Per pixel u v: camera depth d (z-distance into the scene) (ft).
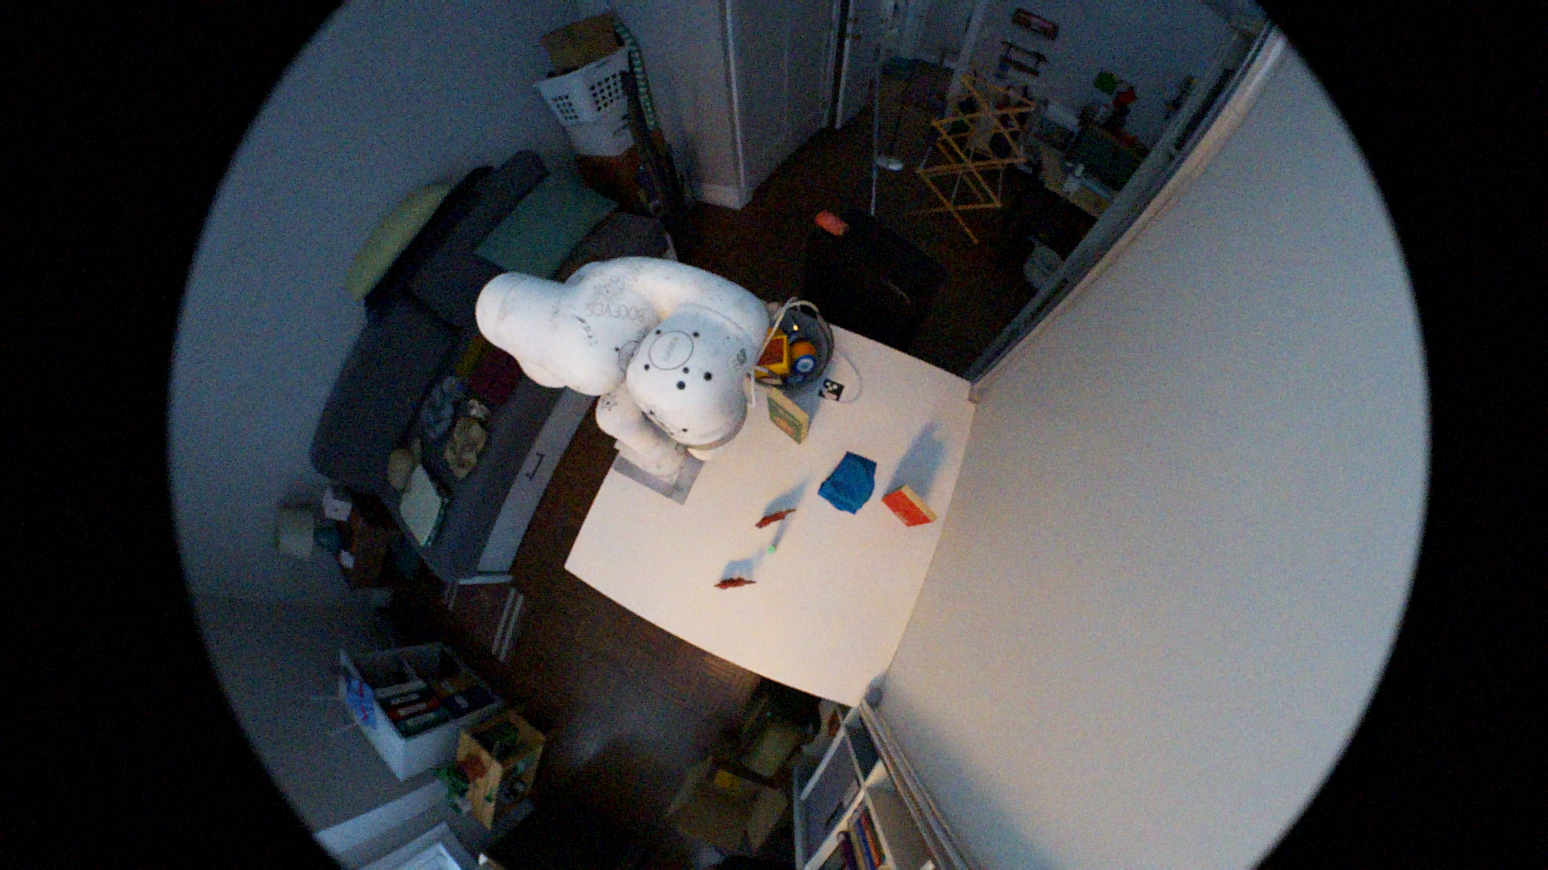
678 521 2.435
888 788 1.823
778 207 6.834
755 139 5.889
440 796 1.560
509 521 4.123
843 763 2.468
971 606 1.602
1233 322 0.518
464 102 2.258
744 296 0.803
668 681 4.056
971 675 1.281
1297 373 0.284
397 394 3.087
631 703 3.897
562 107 3.494
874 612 2.278
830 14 4.722
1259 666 0.206
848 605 2.292
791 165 7.441
